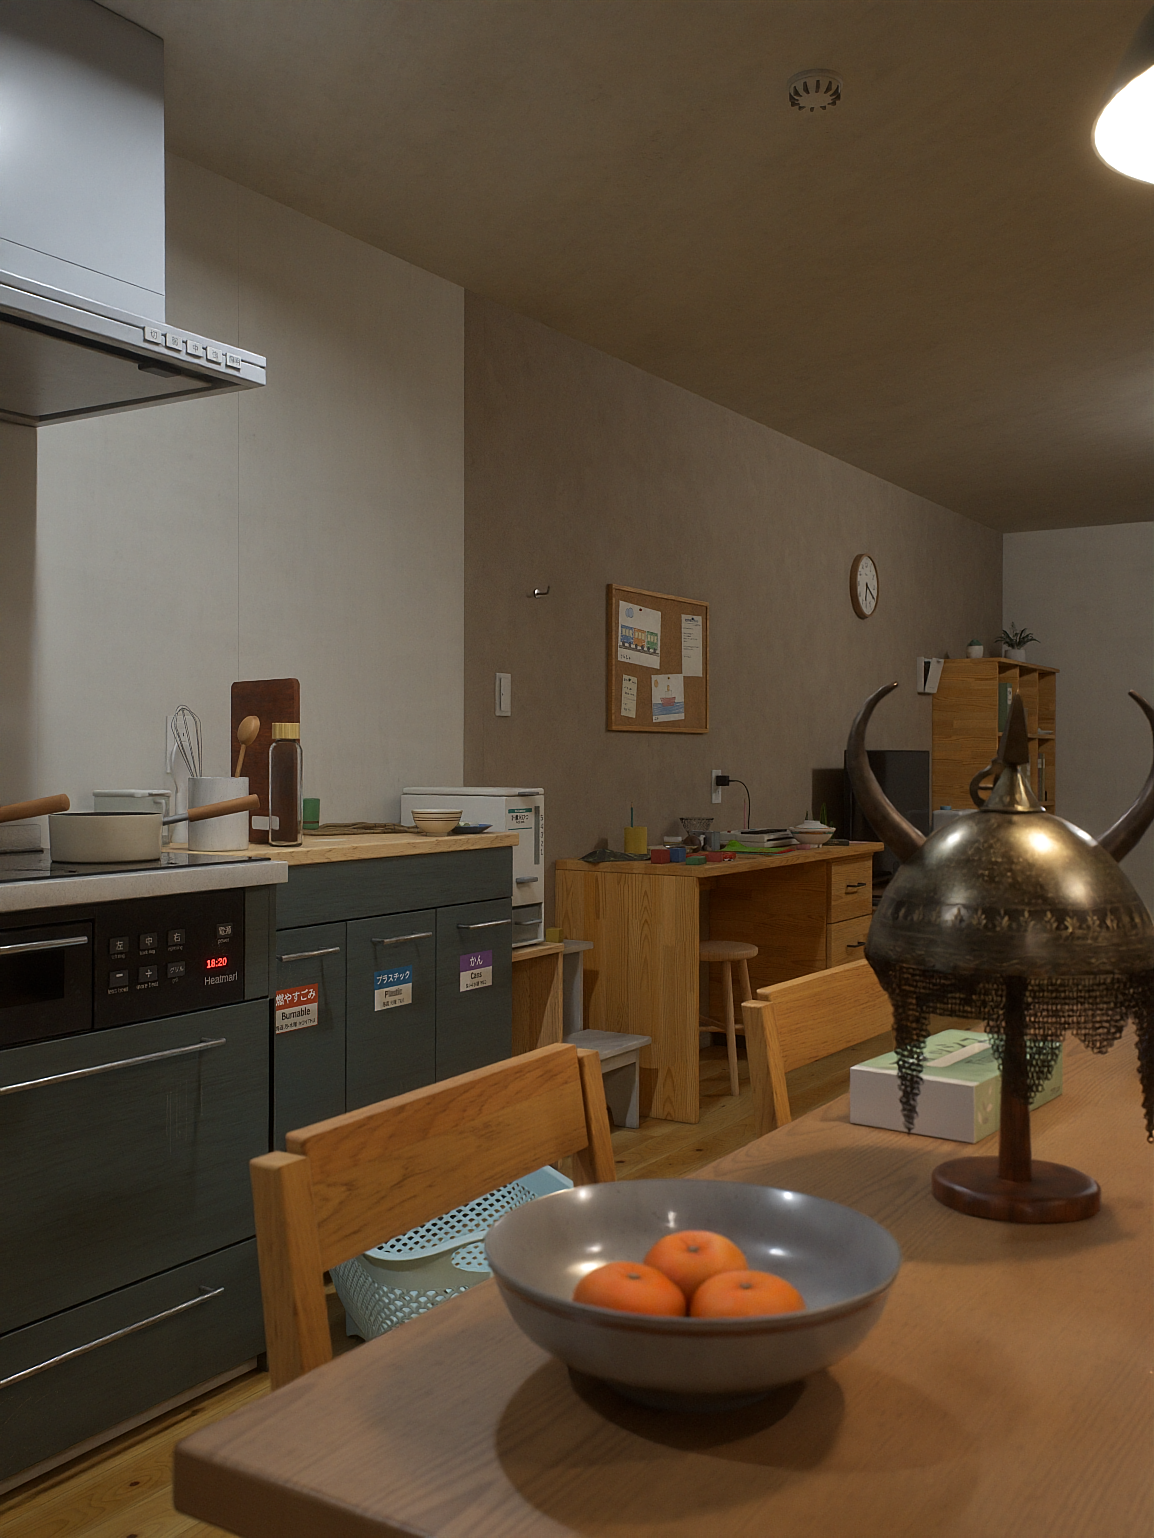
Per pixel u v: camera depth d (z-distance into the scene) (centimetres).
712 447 514.2
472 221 342.1
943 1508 63.4
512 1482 65.5
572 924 425.3
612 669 453.0
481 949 322.6
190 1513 68.6
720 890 510.8
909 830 107.9
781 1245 84.4
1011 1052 97.5
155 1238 221.6
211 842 265.4
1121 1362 78.8
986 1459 67.9
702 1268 78.0
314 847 278.5
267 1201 91.0
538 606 420.9
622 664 459.1
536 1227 82.8
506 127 291.3
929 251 362.0
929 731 712.8
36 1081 198.8
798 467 577.7
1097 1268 93.1
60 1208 207.0
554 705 428.3
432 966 307.7
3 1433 199.5
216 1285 232.2
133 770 296.1
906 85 273.2
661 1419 71.6
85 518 285.9
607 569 453.6
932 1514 62.9
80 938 204.4
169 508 303.9
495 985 327.2
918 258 367.0
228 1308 234.4
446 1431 70.3
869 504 643.3
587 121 288.5
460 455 389.1
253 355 241.7
